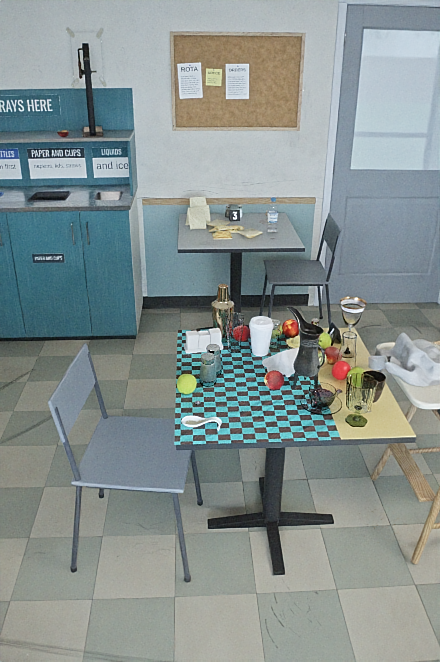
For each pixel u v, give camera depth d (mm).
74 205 3376
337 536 2349
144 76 3580
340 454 2820
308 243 4148
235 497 2552
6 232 3427
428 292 4394
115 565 2212
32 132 3620
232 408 1884
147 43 3491
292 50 3537
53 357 3658
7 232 3428
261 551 2280
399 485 2621
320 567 2209
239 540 2331
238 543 2316
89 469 2035
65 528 2379
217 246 3342
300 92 3649
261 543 2316
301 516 2397
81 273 3576
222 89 3625
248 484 2628
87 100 3351
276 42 3511
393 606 2048
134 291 3673
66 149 3734
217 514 2459
